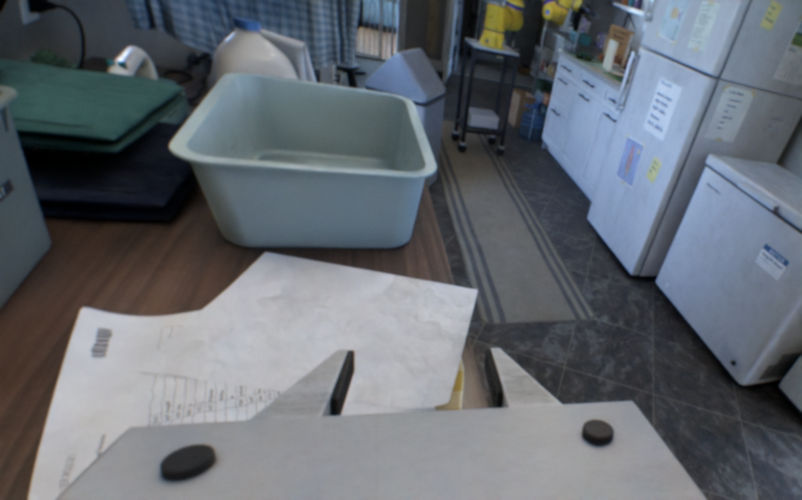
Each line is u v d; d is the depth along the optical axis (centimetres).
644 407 188.4
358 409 41.8
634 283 269.8
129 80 63.8
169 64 165.4
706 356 228.2
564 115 383.2
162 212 56.8
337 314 51.1
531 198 333.9
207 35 123.6
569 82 373.3
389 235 62.6
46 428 33.3
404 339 50.5
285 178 52.1
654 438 8.5
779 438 192.9
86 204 52.8
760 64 210.4
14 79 55.9
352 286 55.9
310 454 6.9
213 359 42.0
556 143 401.3
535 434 8.2
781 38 205.9
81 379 37.1
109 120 53.3
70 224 52.6
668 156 233.9
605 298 248.8
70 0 107.6
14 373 36.8
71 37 108.5
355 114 81.7
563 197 350.4
